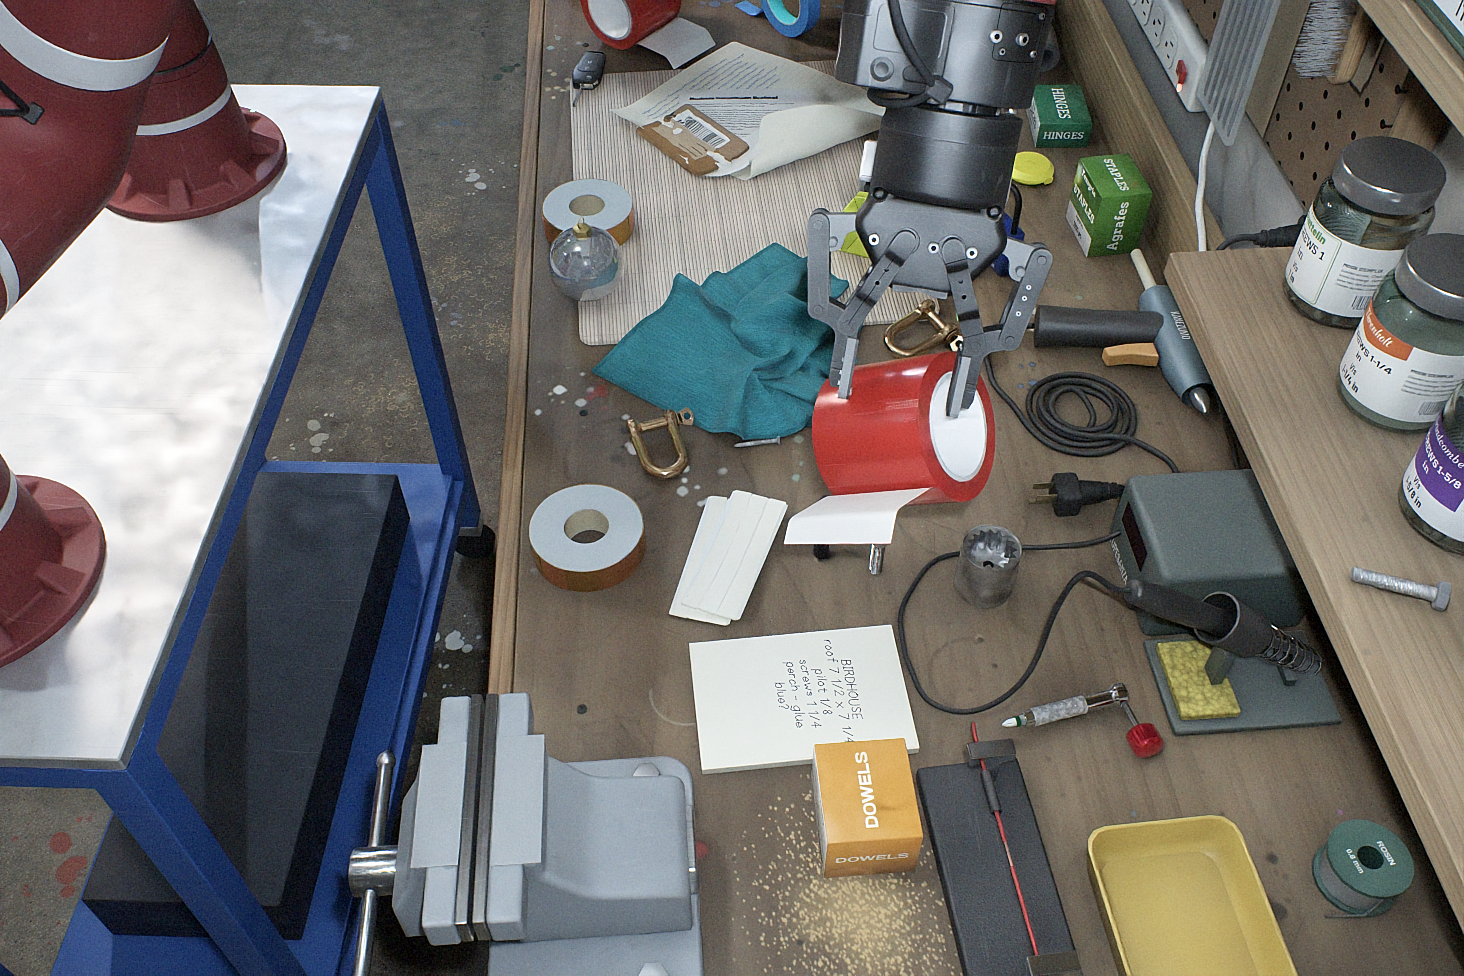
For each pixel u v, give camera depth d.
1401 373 0.711
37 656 1.001
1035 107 1.363
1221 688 0.907
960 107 0.673
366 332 2.547
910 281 0.721
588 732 0.902
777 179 1.321
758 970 0.792
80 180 0.873
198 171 1.366
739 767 0.878
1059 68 1.467
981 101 0.658
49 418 1.171
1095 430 1.080
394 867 0.774
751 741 0.889
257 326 1.253
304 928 1.525
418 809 0.726
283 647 1.670
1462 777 0.599
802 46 1.501
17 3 0.774
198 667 1.650
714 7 1.560
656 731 0.902
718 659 0.933
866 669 0.927
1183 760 0.886
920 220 0.709
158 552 1.069
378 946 1.736
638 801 0.787
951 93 0.650
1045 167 1.318
